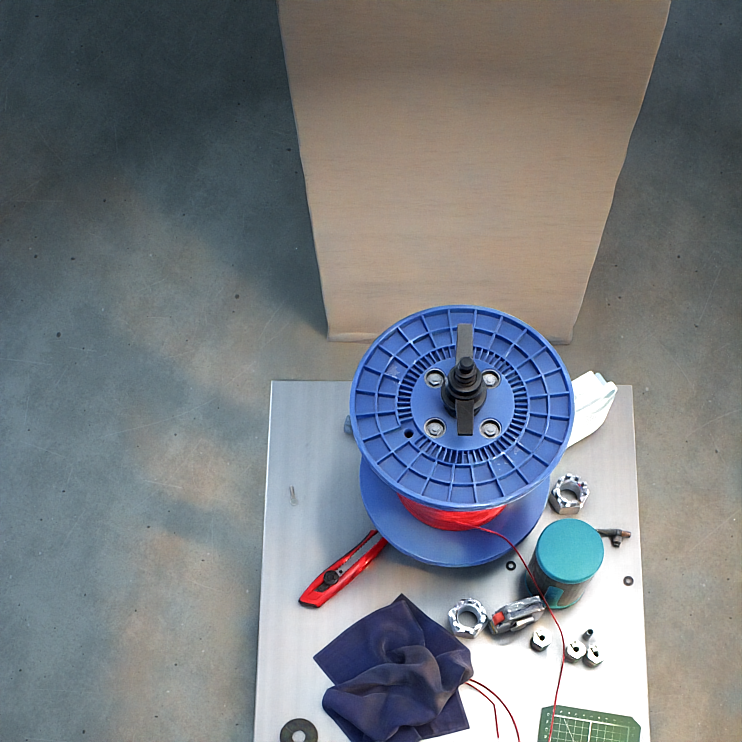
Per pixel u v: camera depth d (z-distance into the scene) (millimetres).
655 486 1934
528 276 1779
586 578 986
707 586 1884
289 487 1124
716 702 1827
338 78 1332
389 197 1570
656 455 1950
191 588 1867
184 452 1936
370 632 1075
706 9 2226
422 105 1379
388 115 1398
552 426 895
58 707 1806
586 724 1059
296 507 1118
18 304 2012
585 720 1060
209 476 1924
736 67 2188
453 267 1754
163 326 2005
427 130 1426
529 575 1061
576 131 1426
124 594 1862
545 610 1093
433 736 1054
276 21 2200
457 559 1033
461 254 1716
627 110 1385
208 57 2172
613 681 1074
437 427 889
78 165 2098
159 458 1932
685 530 1912
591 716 1061
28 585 1863
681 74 2181
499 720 1061
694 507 1924
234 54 2176
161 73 2160
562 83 1338
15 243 2048
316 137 1442
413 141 1448
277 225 2068
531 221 1627
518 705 1065
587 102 1371
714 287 2047
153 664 1829
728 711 1824
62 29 2185
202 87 2152
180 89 2150
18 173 2090
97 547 1884
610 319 2025
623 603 1096
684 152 2129
